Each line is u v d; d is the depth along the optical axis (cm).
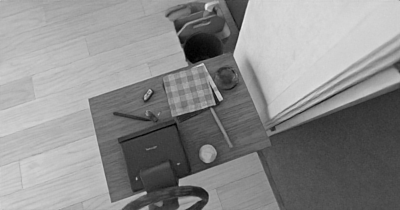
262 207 128.6
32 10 167.1
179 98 81.5
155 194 50.2
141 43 158.1
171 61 154.0
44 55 156.8
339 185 131.1
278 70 66.7
